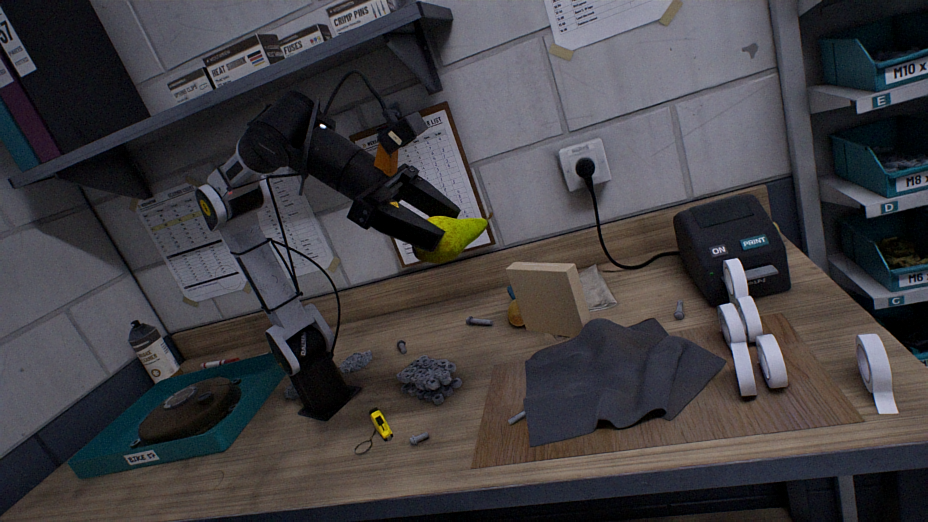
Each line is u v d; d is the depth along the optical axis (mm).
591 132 1005
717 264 769
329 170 563
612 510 1373
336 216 1190
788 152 950
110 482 941
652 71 942
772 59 897
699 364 680
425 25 914
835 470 511
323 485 724
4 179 1142
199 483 837
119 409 1258
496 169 1071
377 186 561
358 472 725
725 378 646
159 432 971
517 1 941
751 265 762
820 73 878
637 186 1029
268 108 576
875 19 833
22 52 929
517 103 1011
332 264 1238
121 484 921
